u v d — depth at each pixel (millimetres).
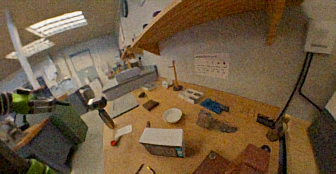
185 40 450
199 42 388
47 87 1271
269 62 186
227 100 369
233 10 173
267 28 137
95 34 1796
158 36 474
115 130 315
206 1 142
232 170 82
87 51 1992
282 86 170
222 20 249
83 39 1664
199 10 193
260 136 166
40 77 1038
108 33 2164
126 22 1091
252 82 266
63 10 473
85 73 2134
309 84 90
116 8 1155
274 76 186
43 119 476
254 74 248
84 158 716
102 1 796
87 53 2012
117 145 242
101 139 1077
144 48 614
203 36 354
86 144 955
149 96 576
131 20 904
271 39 133
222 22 254
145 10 582
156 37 489
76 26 992
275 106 195
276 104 202
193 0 139
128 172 158
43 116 478
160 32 394
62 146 579
